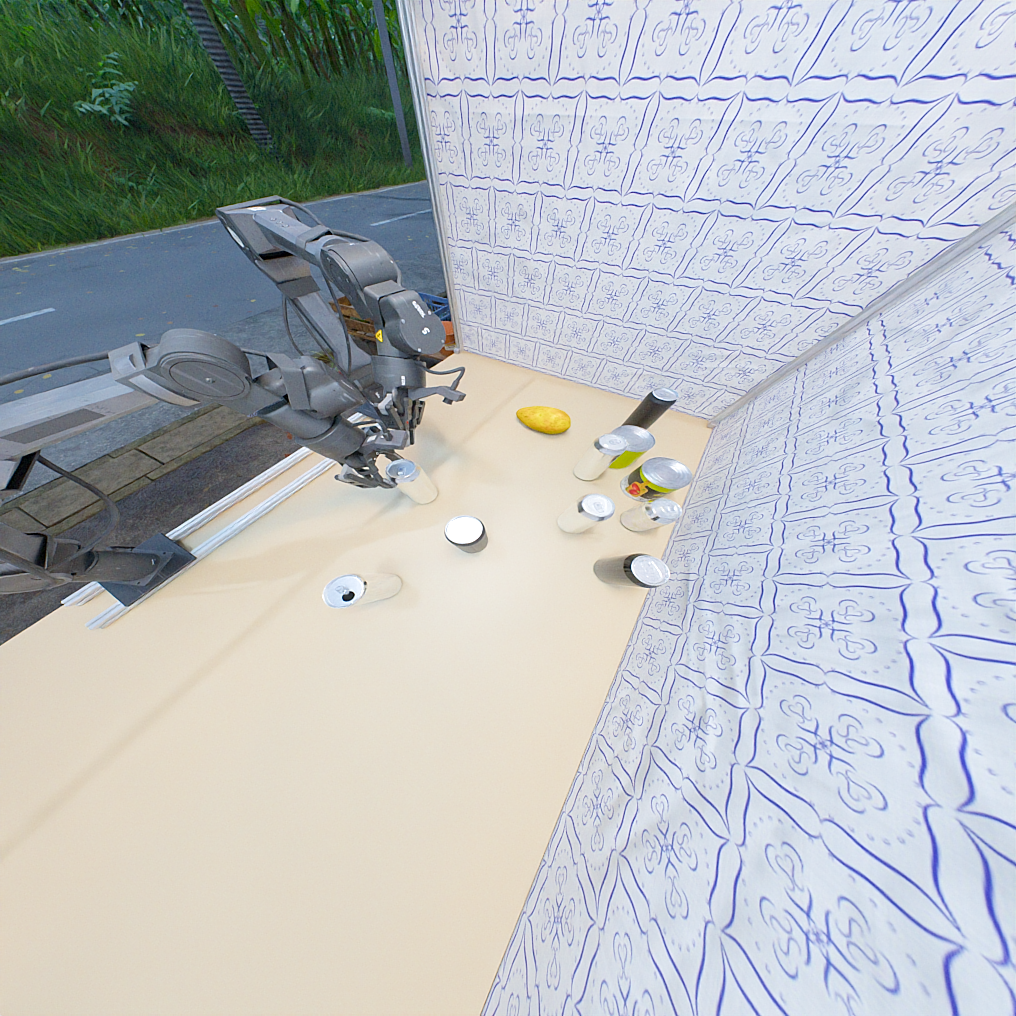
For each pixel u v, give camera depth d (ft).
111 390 0.665
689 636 1.090
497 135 1.438
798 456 1.209
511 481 2.023
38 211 10.952
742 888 0.547
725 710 0.792
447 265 2.177
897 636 0.585
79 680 1.315
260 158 17.205
